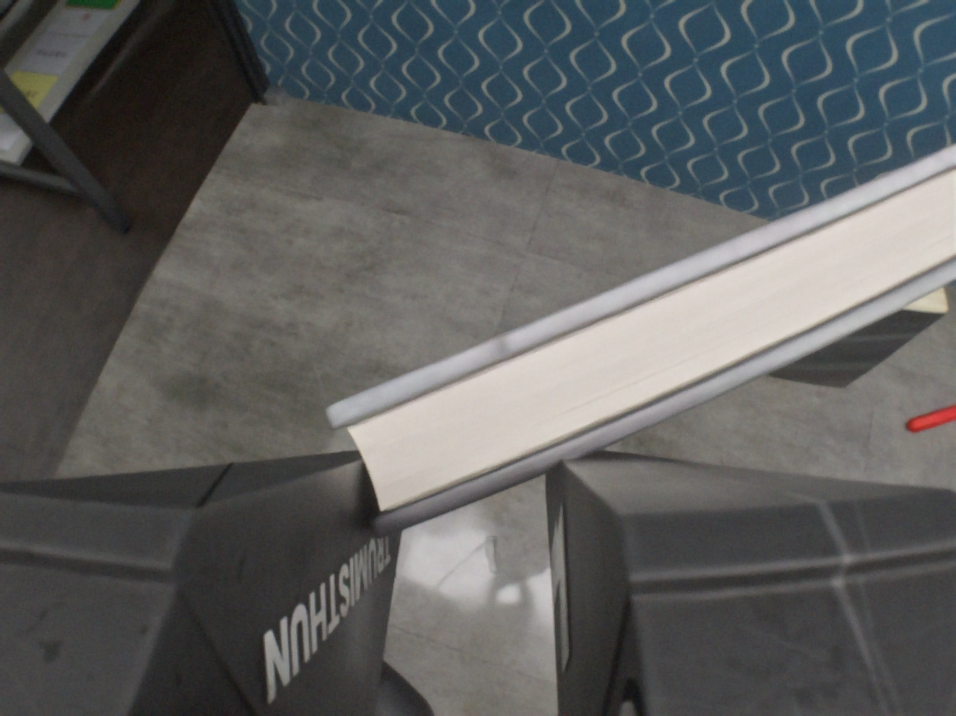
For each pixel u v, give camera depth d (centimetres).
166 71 172.7
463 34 54.2
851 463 53.5
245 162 67.7
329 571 7.4
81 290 147.3
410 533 53.3
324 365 58.9
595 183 64.8
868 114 45.5
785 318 9.2
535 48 53.0
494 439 9.3
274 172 67.0
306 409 57.5
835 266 10.0
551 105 59.0
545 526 53.1
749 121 51.7
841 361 50.4
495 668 49.1
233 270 62.9
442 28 54.2
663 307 9.4
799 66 44.4
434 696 48.4
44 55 154.8
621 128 58.6
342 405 9.4
